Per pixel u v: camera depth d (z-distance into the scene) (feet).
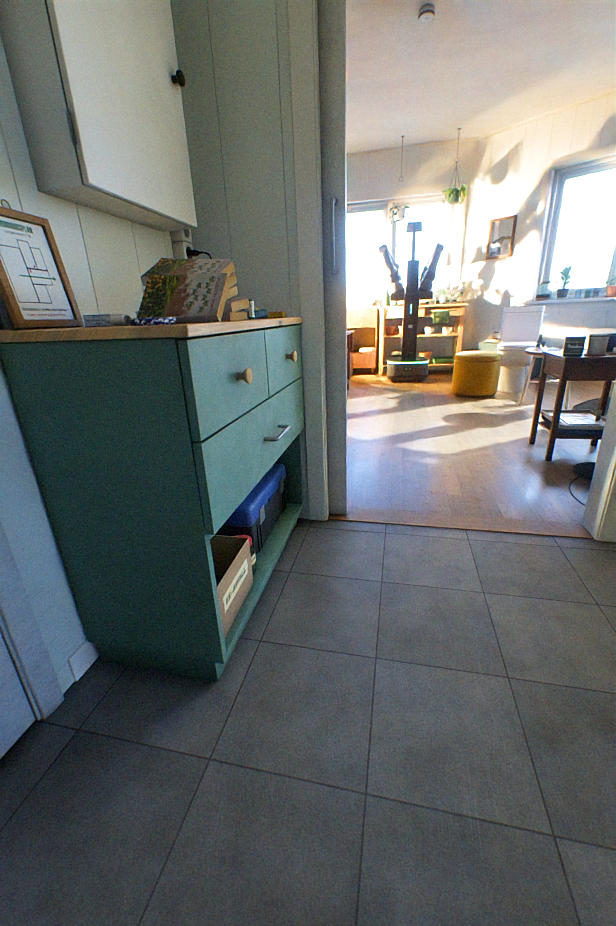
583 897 1.854
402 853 2.030
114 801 2.301
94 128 2.541
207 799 2.292
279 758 2.489
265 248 4.296
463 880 1.925
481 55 10.009
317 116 3.774
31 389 2.404
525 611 3.602
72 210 2.880
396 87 11.285
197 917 1.842
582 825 2.110
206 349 2.297
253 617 3.665
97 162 2.577
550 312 14.574
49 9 2.228
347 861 2.009
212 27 3.712
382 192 16.002
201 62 3.827
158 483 2.447
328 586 4.040
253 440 3.117
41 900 1.917
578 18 8.851
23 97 2.419
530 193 14.059
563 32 9.287
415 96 11.802
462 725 2.640
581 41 9.633
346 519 5.309
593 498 4.720
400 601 3.790
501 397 12.115
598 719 2.643
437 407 11.210
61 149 2.478
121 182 2.801
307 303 4.376
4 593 2.455
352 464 7.261
